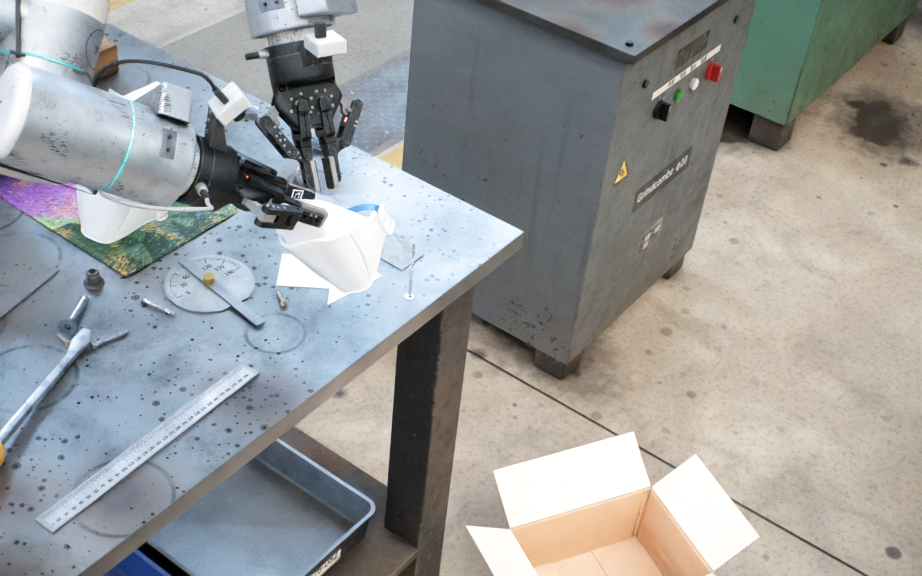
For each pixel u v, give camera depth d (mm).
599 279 2631
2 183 1719
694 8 2350
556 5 2305
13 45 1231
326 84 1406
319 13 1334
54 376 1415
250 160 1372
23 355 1455
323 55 1309
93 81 1255
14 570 1213
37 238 1632
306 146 1398
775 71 3479
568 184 2452
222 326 1528
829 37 3510
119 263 1603
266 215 1282
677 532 2263
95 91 1188
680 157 2710
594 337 2776
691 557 2232
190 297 1561
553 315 2657
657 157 2590
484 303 2775
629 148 2433
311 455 2219
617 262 2677
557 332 2674
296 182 1788
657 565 2357
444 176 2659
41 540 1245
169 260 1621
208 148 1265
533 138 2451
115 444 1358
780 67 3463
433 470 1967
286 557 2032
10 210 1675
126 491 1306
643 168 2549
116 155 1186
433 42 2493
